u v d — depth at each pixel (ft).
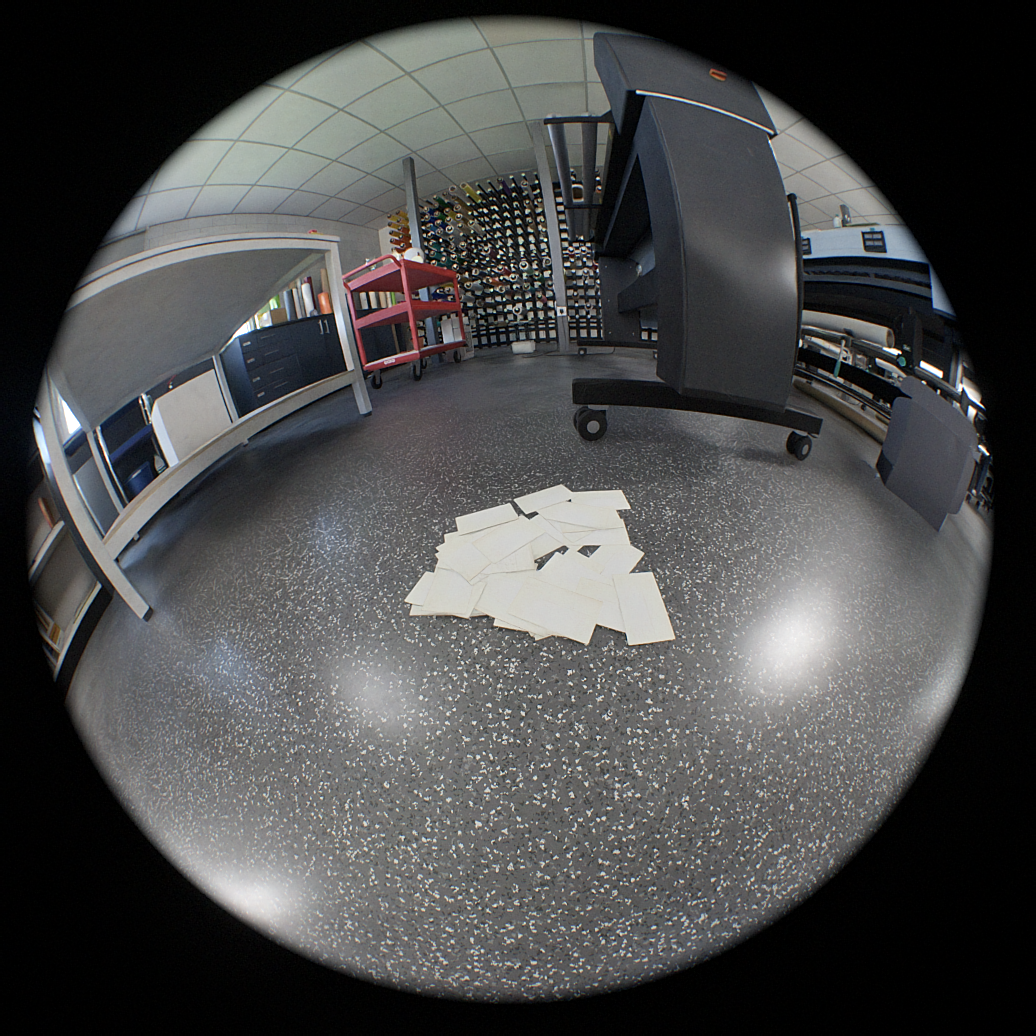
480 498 1.529
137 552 1.663
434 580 1.053
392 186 5.484
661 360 1.689
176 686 0.489
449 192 7.152
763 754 0.340
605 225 3.013
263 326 5.240
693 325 1.125
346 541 1.353
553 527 1.254
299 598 1.037
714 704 0.531
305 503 1.786
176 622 0.814
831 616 0.550
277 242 1.370
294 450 3.156
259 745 0.459
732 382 1.230
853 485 1.113
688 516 1.198
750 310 0.923
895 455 0.762
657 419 2.285
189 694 0.495
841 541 0.793
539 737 0.581
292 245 1.577
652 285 2.413
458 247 8.775
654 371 4.435
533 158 4.902
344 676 0.744
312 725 0.579
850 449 1.612
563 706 0.646
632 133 0.570
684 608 0.822
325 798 0.385
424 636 0.879
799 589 0.713
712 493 1.316
